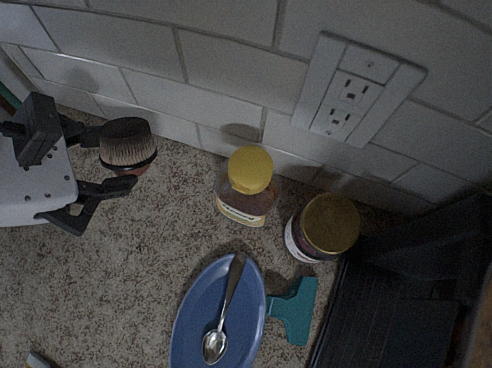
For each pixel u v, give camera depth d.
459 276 0.180
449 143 0.224
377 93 0.198
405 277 0.373
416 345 0.196
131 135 0.302
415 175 0.291
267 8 0.171
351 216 0.301
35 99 0.211
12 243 0.379
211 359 0.339
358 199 0.403
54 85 0.380
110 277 0.373
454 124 0.202
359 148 0.285
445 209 0.221
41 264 0.373
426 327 0.194
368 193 0.374
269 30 0.188
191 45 0.227
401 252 0.283
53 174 0.258
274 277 0.381
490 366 0.112
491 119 0.180
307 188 0.418
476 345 0.133
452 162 0.246
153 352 0.346
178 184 0.414
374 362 0.338
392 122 0.230
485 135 0.196
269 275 0.381
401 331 0.224
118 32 0.235
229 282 0.358
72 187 0.267
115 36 0.241
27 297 0.357
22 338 0.339
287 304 0.348
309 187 0.419
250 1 0.170
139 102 0.350
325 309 0.369
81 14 0.223
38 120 0.205
